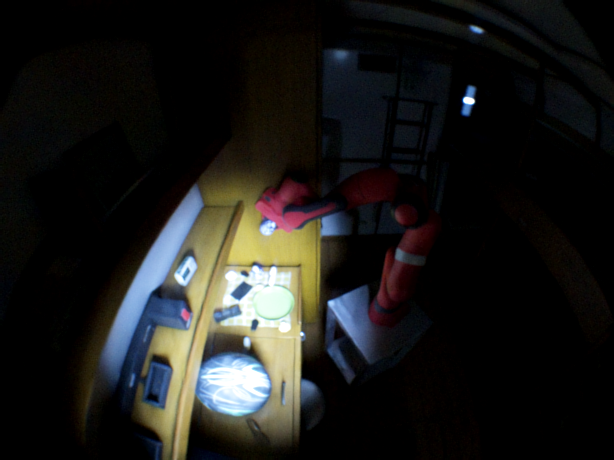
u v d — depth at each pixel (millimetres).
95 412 249
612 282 413
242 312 1097
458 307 1614
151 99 610
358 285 2127
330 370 1501
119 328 458
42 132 225
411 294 782
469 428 966
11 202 161
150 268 653
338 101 1714
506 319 1217
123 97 473
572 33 172
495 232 1962
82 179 300
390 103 1711
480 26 489
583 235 696
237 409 582
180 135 688
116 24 331
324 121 1818
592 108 596
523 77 1210
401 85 1612
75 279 252
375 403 1274
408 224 649
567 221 795
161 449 284
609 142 540
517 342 1056
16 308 94
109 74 390
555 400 522
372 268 2284
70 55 230
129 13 339
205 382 599
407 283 779
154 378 438
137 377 424
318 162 976
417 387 1330
